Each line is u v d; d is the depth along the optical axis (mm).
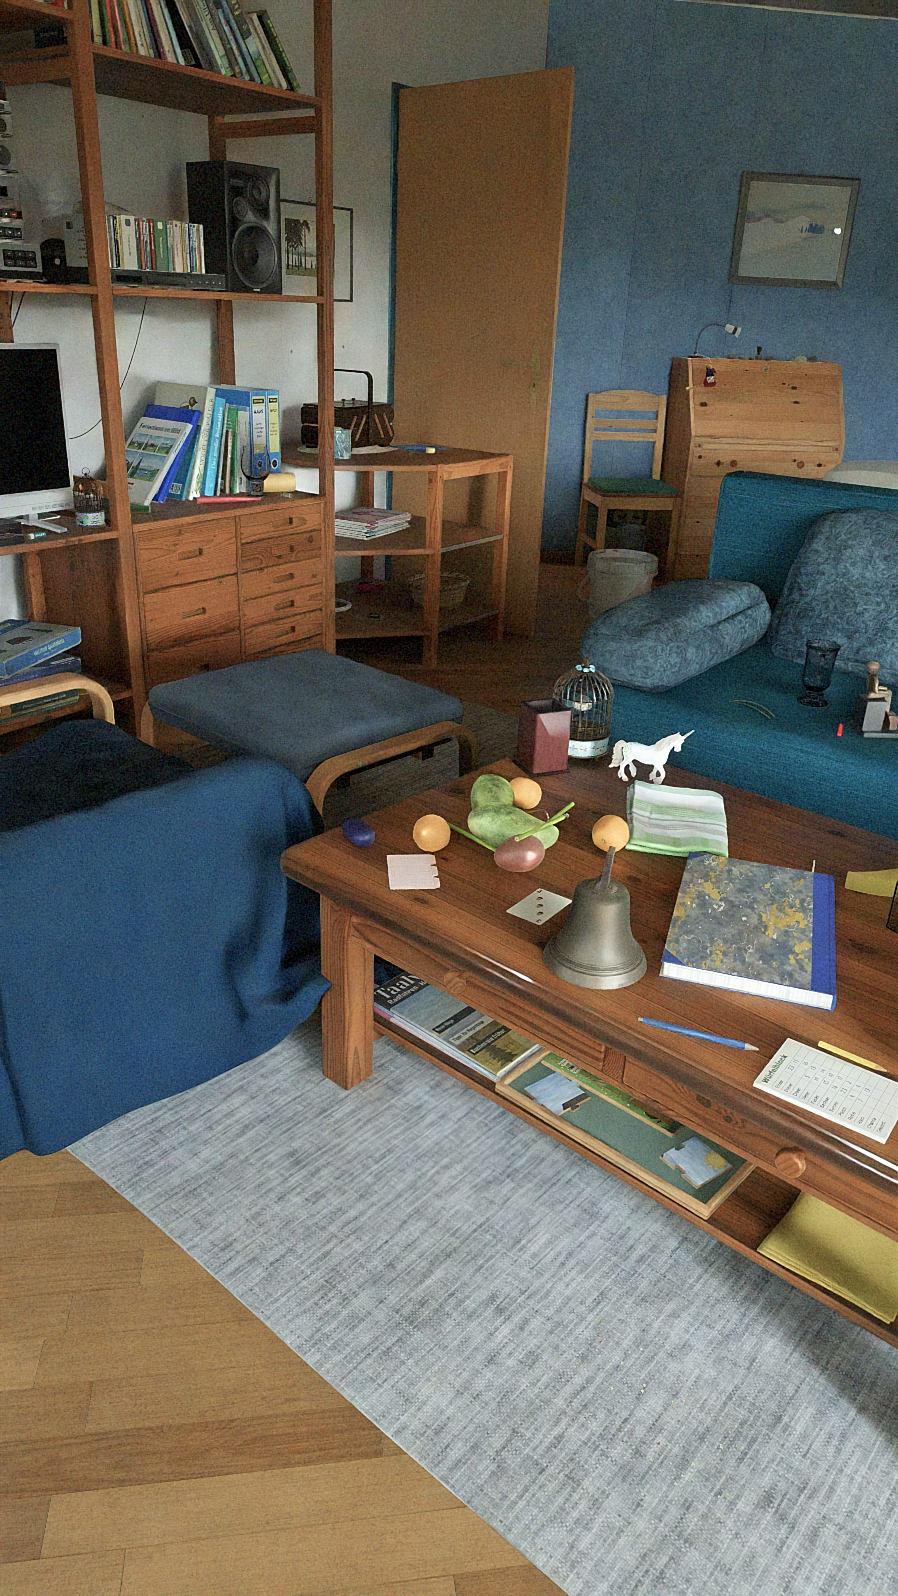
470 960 1467
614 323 5379
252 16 2932
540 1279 1522
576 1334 1443
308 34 3806
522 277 4016
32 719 2987
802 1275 1403
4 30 2677
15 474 2894
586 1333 1445
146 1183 1655
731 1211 1499
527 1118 1669
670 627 2428
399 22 4124
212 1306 1466
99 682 3280
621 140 5047
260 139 3768
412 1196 1653
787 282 5400
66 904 1613
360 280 4335
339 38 3919
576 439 5589
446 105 4046
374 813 1850
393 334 4559
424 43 4256
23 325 3272
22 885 1539
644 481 5533
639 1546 1198
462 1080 1749
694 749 2391
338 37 3914
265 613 3593
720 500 3018
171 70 2781
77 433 3518
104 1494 1232
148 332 3625
